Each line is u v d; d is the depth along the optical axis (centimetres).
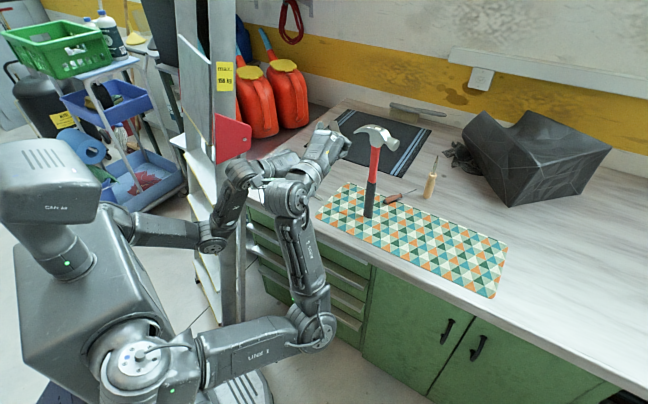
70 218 44.2
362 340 141.2
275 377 148.7
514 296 83.9
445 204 110.7
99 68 167.3
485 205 110.3
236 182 76.5
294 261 58.0
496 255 93.7
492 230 101.5
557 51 115.9
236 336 56.9
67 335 47.5
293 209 54.0
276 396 142.8
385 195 114.3
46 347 46.2
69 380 51.3
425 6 130.7
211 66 84.5
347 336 147.5
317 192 115.5
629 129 117.3
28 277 55.0
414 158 131.0
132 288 53.4
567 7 107.8
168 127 234.9
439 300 93.4
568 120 126.1
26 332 47.7
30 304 51.2
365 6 143.7
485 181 120.3
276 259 137.4
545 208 109.1
